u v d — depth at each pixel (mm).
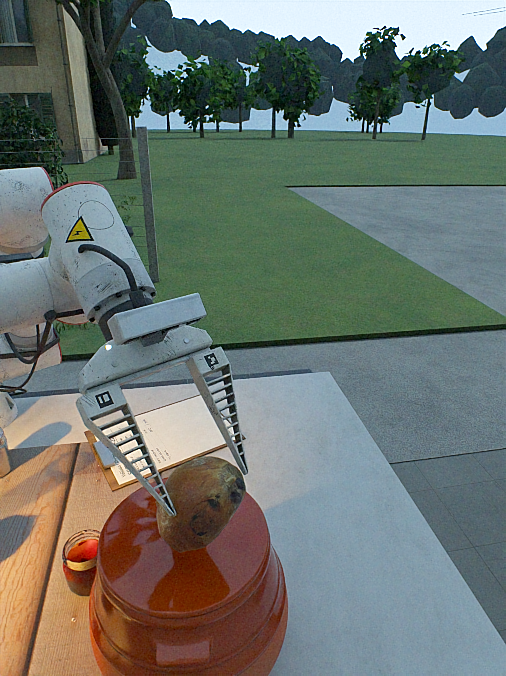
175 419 1117
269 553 542
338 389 1257
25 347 1049
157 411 1146
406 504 881
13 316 506
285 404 1190
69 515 847
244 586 488
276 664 615
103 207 479
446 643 639
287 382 1289
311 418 1135
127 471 950
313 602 698
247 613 504
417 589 717
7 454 937
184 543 425
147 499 593
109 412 431
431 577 736
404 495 902
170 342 474
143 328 402
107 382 437
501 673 600
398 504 881
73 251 459
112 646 501
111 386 430
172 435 1060
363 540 804
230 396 500
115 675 504
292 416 1142
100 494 897
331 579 734
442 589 717
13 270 510
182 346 479
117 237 472
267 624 533
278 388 1260
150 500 590
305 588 720
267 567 530
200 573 493
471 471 2198
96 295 448
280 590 577
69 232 462
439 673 603
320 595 709
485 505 2000
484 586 1643
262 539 542
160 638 473
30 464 972
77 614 674
